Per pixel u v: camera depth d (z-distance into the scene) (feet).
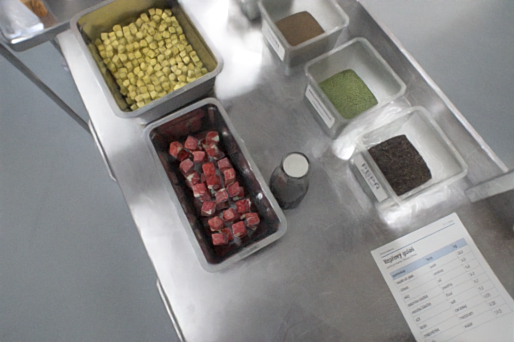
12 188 5.361
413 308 2.079
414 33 6.273
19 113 5.815
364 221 2.265
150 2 2.674
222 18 2.855
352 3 2.600
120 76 2.547
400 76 2.503
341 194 2.329
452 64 6.034
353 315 2.074
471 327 2.041
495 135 5.560
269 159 2.422
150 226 2.272
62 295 4.815
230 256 1.946
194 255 2.205
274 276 2.155
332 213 2.286
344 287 2.129
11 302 4.796
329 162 2.409
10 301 4.800
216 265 1.869
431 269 2.154
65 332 4.654
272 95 2.599
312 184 2.355
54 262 4.970
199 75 2.536
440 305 2.082
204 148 2.364
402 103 2.560
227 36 2.791
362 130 2.489
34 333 4.658
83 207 5.242
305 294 2.118
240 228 2.069
